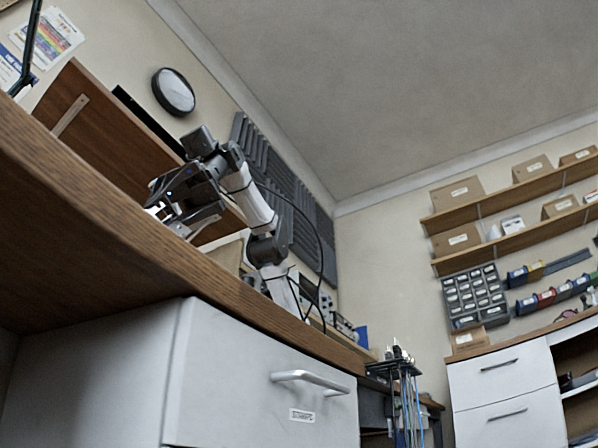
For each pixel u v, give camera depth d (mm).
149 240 244
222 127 1665
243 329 317
